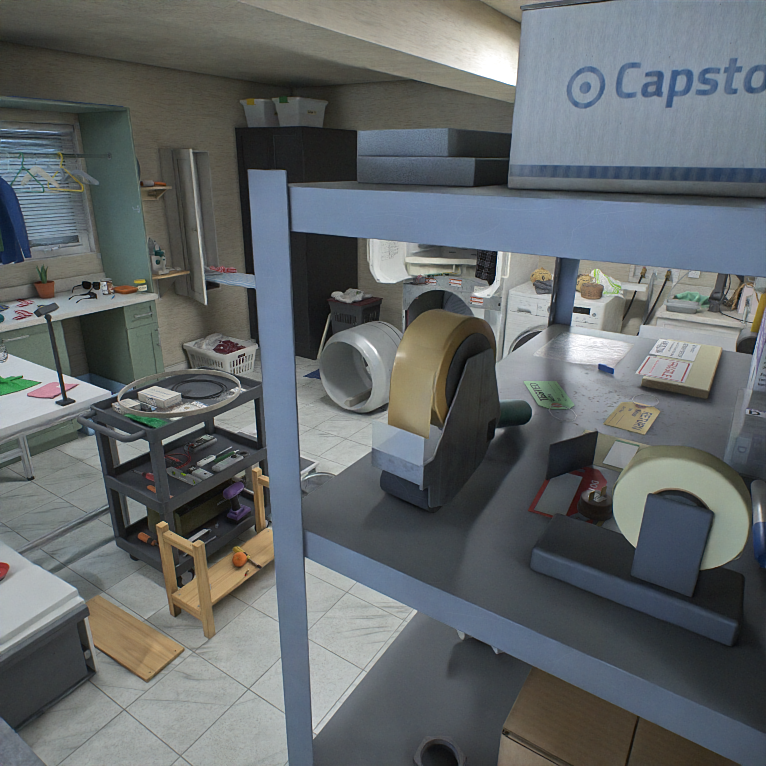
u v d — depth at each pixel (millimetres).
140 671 2150
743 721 325
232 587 2426
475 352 507
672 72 320
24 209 3869
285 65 4299
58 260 4098
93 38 3414
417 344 486
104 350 4254
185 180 4419
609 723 509
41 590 2029
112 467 2549
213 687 2110
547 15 342
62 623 1940
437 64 2371
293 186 386
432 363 473
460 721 670
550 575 433
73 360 4344
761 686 347
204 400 2606
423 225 341
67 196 4083
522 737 496
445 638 787
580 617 398
